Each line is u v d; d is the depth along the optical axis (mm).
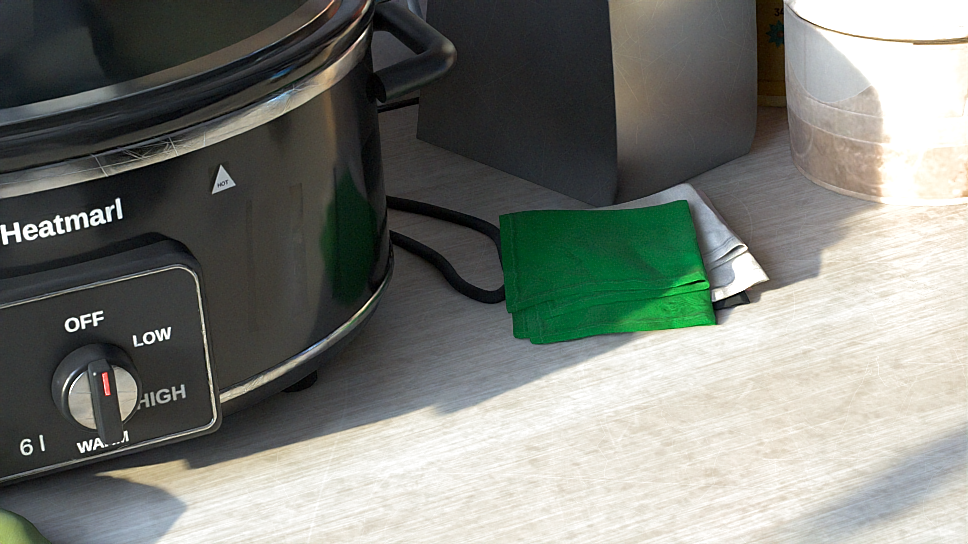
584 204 1268
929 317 1121
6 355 961
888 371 1076
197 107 973
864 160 1235
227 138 990
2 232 955
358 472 1027
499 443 1041
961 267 1167
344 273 1072
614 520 977
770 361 1092
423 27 1139
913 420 1034
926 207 1233
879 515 966
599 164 1249
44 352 967
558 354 1114
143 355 985
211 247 1002
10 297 953
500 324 1146
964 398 1048
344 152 1058
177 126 970
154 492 1024
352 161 1066
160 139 969
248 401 1043
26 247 961
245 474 1033
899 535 951
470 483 1012
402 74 1099
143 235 981
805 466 1005
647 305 1138
